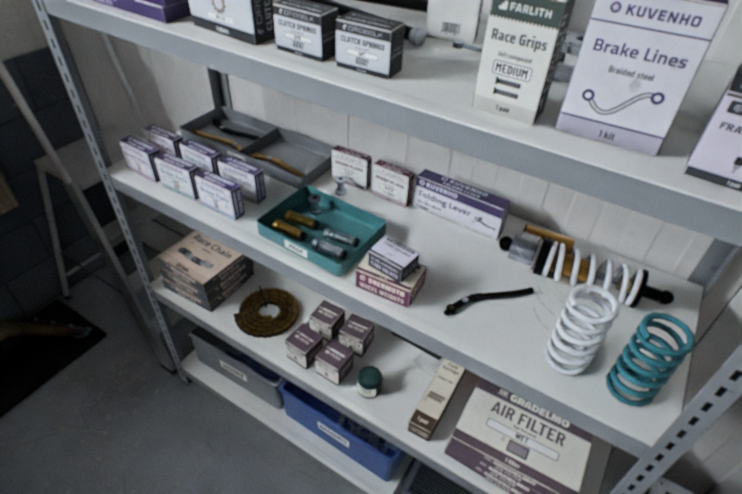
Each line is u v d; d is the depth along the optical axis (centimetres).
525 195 117.5
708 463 133.7
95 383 193.2
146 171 125.7
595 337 85.3
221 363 179.1
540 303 100.4
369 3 100.1
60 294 226.2
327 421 155.6
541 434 114.0
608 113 59.3
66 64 109.0
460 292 101.9
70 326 208.3
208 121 148.5
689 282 106.2
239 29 81.2
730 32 80.1
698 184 55.6
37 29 177.1
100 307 221.3
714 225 54.5
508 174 117.0
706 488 139.4
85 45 181.9
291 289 160.2
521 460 109.4
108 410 185.0
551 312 98.7
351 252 109.4
